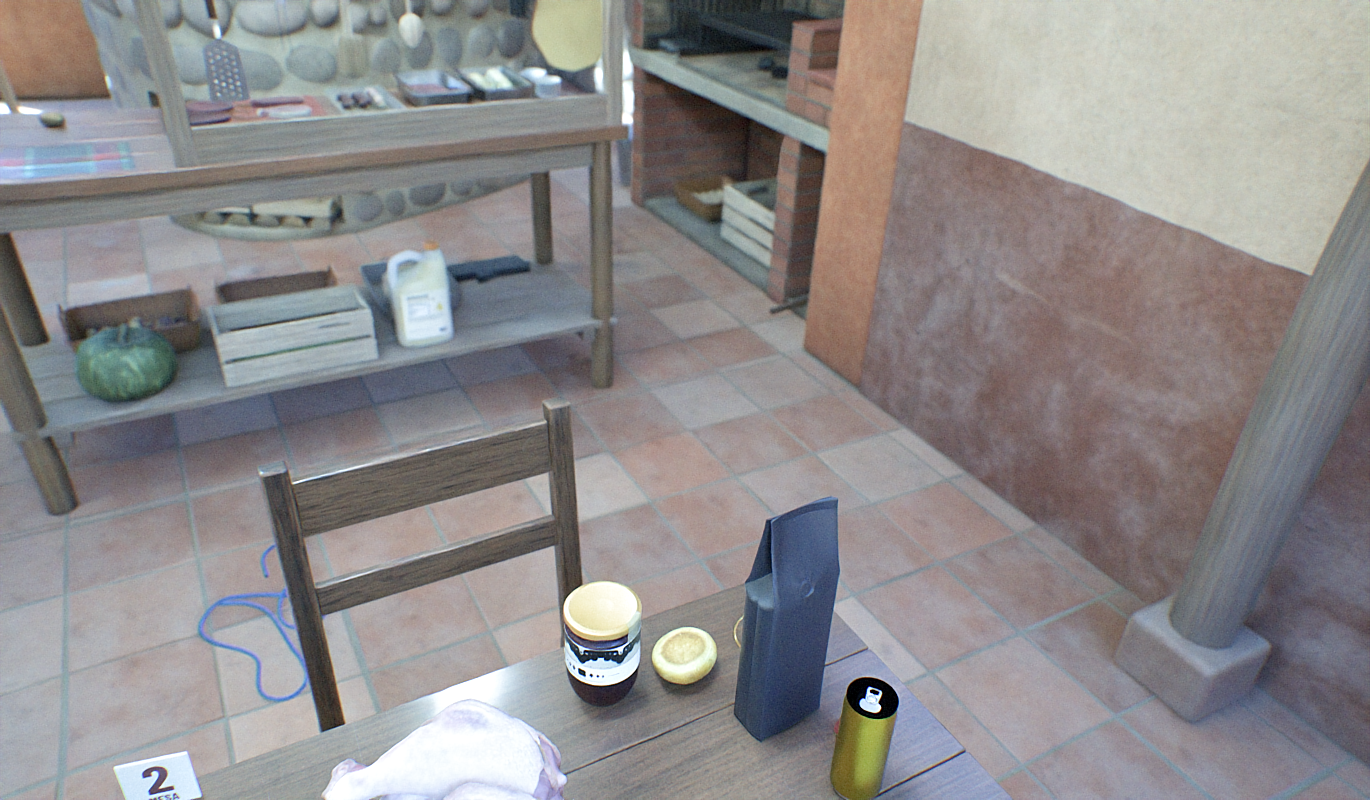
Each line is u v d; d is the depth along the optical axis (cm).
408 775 87.2
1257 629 210.9
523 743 89.3
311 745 101.1
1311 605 199.1
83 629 214.5
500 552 139.7
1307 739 202.6
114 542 240.2
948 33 250.5
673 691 109.4
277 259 396.7
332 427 289.2
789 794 98.3
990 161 247.7
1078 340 235.8
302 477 121.3
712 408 307.8
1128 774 192.3
